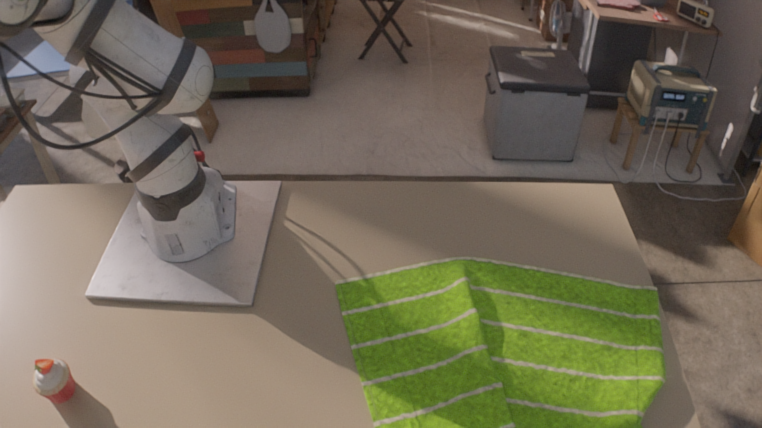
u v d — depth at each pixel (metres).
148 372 0.769
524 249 0.947
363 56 3.444
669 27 2.311
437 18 3.980
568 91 2.340
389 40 3.316
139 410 0.720
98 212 1.046
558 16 3.343
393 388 0.748
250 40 2.854
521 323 0.824
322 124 2.890
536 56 2.530
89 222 1.023
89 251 0.962
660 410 0.695
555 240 0.961
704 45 2.646
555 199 1.044
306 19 2.999
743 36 2.257
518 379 0.750
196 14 2.748
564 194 1.055
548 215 1.011
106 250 0.949
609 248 0.942
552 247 0.948
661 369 0.722
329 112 2.978
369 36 3.735
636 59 2.757
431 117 2.918
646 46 2.692
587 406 0.709
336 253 0.950
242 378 0.766
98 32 0.594
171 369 0.775
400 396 0.738
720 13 2.431
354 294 0.877
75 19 0.557
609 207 1.024
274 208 1.027
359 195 1.064
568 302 0.850
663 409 0.696
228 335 0.823
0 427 0.676
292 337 0.820
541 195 1.054
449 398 0.727
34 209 1.060
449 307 0.848
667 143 2.745
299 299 0.876
